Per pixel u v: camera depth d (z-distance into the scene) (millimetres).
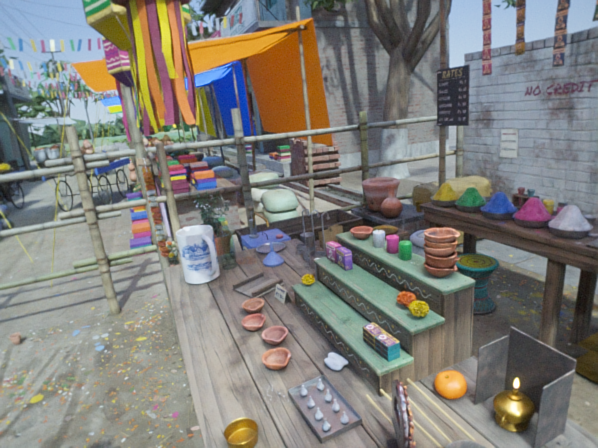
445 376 868
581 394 1857
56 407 2120
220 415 876
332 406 854
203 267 1579
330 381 954
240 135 3254
